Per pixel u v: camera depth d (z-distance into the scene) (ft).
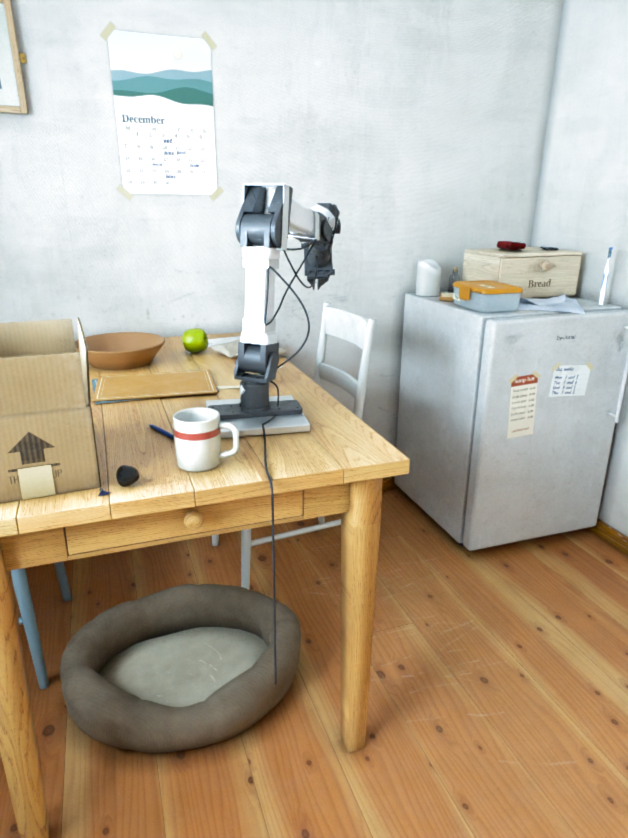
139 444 3.897
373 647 5.634
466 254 7.422
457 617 6.043
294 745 4.638
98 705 4.439
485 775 4.420
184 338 6.055
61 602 6.244
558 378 6.509
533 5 7.121
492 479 6.667
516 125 7.530
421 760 4.527
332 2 6.403
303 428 4.090
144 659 5.258
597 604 6.262
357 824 4.074
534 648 5.645
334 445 3.896
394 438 8.436
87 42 5.816
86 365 3.096
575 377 6.582
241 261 6.946
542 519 7.121
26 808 3.775
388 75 6.827
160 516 3.475
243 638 5.517
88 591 6.414
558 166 7.547
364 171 7.083
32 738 3.669
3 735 3.549
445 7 6.799
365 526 3.915
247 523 3.680
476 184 7.606
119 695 4.505
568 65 7.248
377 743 4.660
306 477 3.495
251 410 4.202
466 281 6.847
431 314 7.125
